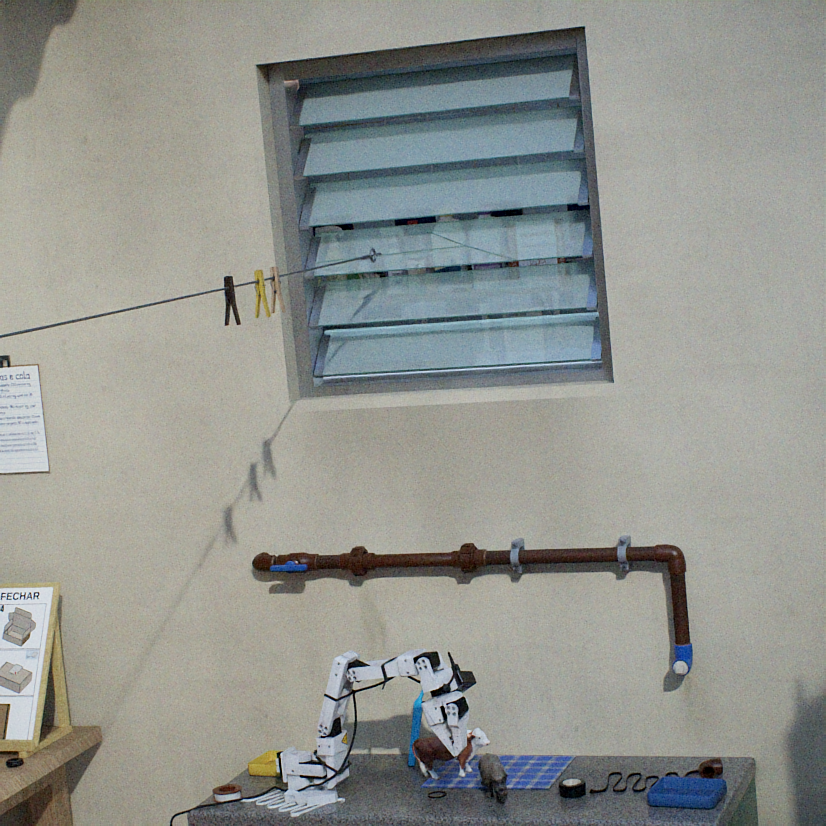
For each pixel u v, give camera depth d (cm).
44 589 373.8
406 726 360.1
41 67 366.0
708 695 340.8
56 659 374.4
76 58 363.4
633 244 334.4
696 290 331.9
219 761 373.6
